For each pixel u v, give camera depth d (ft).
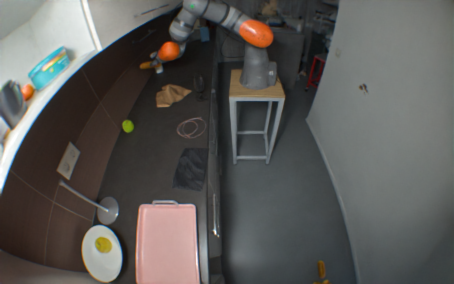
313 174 5.249
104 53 2.246
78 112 1.750
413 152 1.824
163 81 4.218
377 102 2.799
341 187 4.448
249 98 3.440
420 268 0.825
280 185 5.075
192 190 2.177
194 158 2.527
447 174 0.939
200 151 2.613
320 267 3.123
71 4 0.607
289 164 5.571
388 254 1.913
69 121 1.555
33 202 0.711
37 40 0.632
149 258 1.498
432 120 1.326
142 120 3.184
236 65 10.607
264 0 7.719
